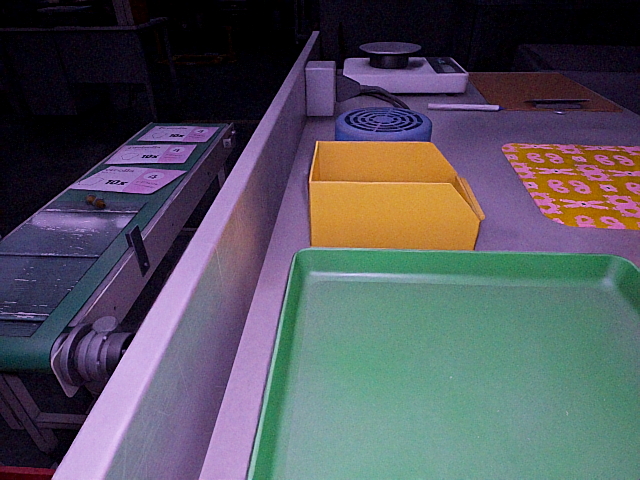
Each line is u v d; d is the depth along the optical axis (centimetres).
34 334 65.6
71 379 62.6
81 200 103.4
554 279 35.8
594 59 209.3
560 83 94.0
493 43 386.6
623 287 34.2
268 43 702.7
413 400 26.7
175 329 19.4
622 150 61.1
